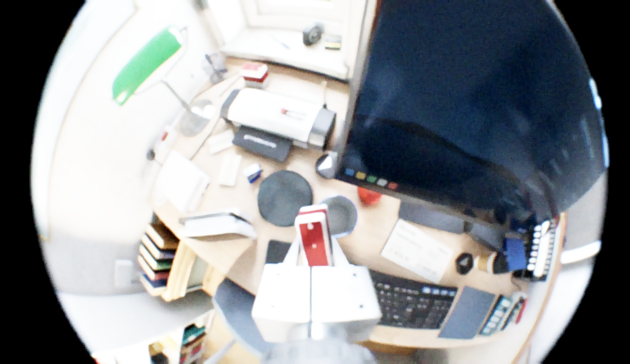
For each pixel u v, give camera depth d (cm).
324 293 15.5
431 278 39.0
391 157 24.5
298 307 13.8
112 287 29.7
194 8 36.6
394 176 27.9
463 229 41.2
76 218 15.9
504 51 6.8
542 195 14.4
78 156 16.7
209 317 86.3
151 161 46.9
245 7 52.4
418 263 40.7
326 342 9.8
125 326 21.0
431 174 24.2
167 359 39.4
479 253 39.5
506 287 33.4
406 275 40.0
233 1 45.6
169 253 54.6
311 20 53.2
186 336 60.9
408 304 36.0
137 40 24.2
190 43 46.2
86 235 20.4
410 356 79.6
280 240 43.0
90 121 19.2
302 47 54.8
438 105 15.1
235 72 61.2
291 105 47.0
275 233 44.3
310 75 58.5
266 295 14.8
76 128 13.5
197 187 40.4
